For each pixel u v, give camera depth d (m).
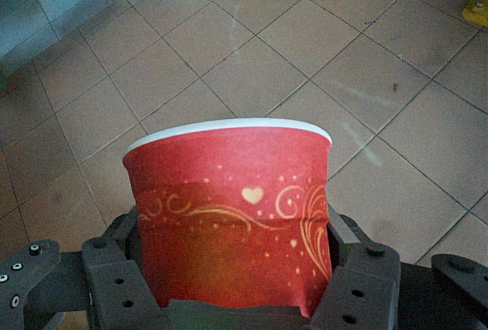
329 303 0.059
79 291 0.093
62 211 0.996
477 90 0.784
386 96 0.870
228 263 0.081
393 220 0.689
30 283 0.083
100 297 0.067
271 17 1.189
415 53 0.910
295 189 0.090
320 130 0.101
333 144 0.849
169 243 0.092
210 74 1.131
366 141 0.820
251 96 1.028
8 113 1.337
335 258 0.094
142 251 0.104
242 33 1.190
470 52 0.848
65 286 0.093
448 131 0.754
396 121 0.819
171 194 0.097
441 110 0.790
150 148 0.106
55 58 1.445
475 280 0.067
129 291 0.069
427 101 0.817
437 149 0.741
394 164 0.759
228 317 0.065
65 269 0.094
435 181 0.702
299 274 0.079
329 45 1.037
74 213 0.979
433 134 0.764
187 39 1.261
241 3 1.279
